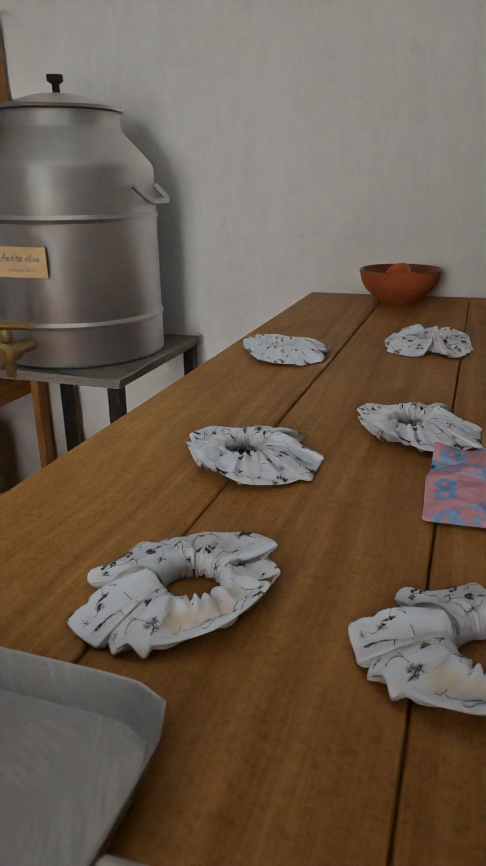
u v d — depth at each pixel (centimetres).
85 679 33.2
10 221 130.7
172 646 37.1
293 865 26.1
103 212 132.1
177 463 62.8
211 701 34.1
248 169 155.1
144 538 49.6
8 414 202.6
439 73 136.7
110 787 29.0
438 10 133.3
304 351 97.9
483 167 139.6
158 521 52.1
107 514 53.3
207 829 27.5
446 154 141.0
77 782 29.3
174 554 43.8
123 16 153.1
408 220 147.6
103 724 32.3
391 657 34.7
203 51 149.9
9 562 46.8
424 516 51.2
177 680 35.6
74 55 159.6
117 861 19.0
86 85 161.1
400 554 47.1
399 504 54.3
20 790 29.0
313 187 151.8
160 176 162.5
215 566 43.2
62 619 40.6
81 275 134.0
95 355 140.0
